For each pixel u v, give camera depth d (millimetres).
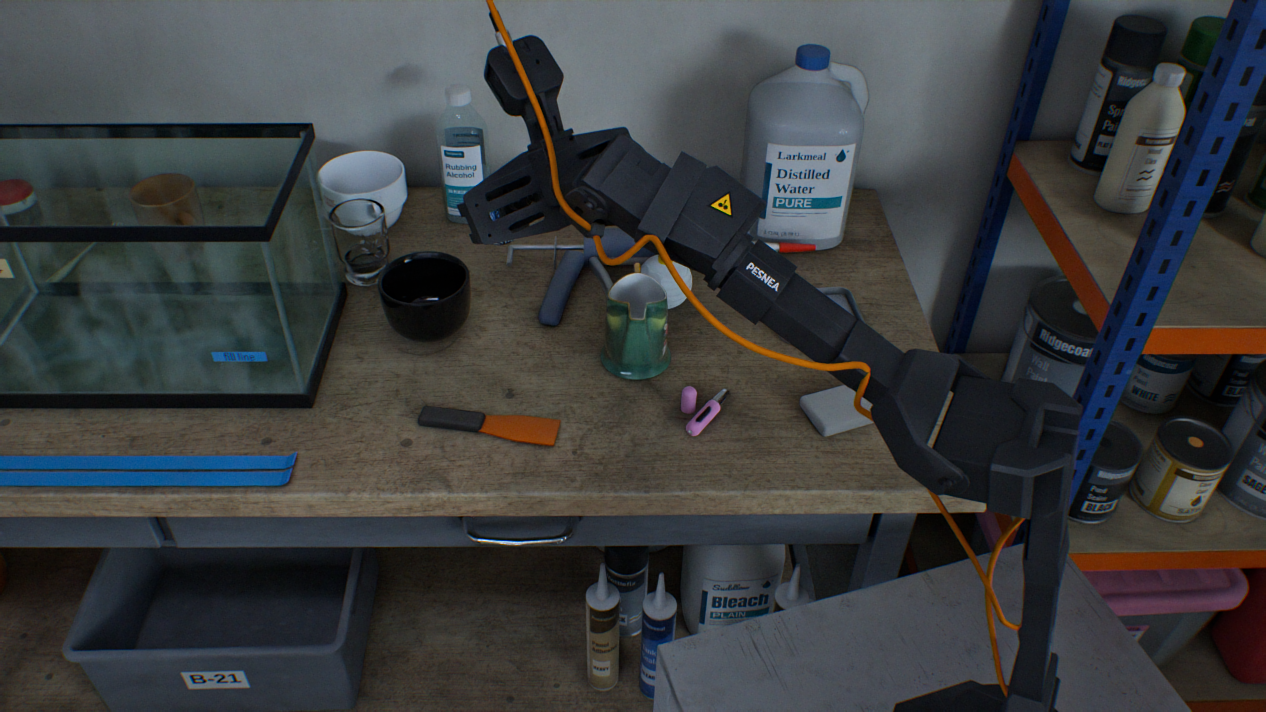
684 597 1647
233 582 1709
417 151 1523
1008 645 1030
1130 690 992
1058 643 1032
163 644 1614
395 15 1385
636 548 1522
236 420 1150
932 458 645
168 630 1634
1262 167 1350
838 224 1400
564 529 1201
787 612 1056
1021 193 1452
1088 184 1412
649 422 1160
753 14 1396
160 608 1665
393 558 1760
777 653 1019
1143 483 1499
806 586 1750
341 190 1459
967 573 1098
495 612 1679
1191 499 1457
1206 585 1623
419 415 1147
